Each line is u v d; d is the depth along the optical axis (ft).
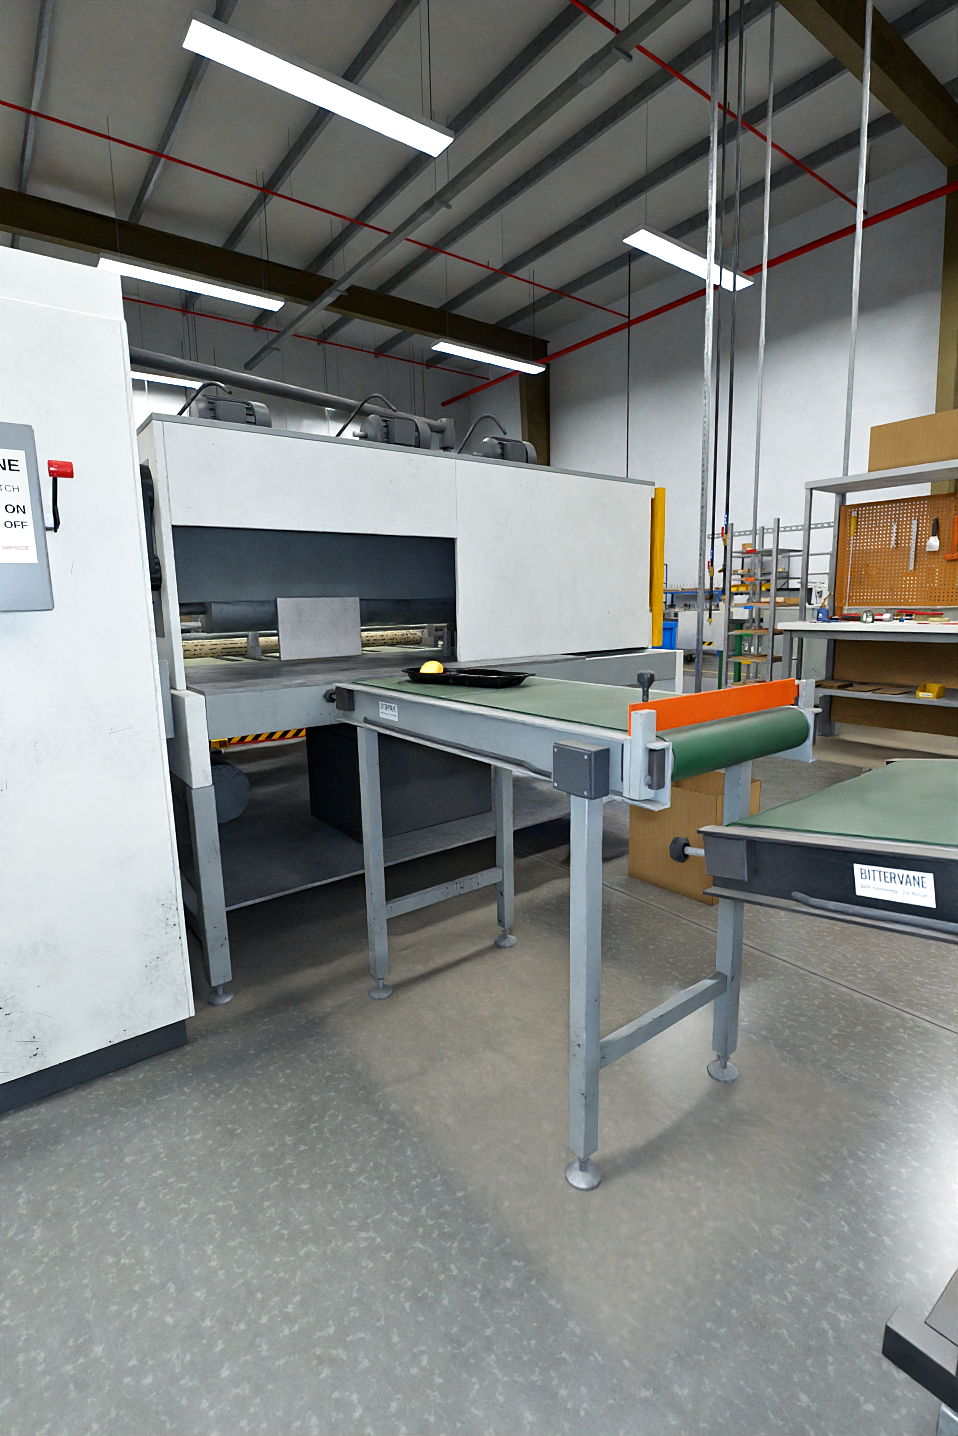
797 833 3.011
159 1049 5.380
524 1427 2.864
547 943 7.046
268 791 10.264
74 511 4.532
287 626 7.813
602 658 8.523
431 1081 5.030
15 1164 4.304
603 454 48.619
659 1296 3.412
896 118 27.843
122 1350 3.192
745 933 7.157
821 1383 2.996
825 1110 4.644
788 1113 4.627
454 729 4.774
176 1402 2.973
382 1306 3.393
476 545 7.773
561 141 29.735
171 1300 3.432
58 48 23.880
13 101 26.344
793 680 4.203
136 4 22.215
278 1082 5.046
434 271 41.447
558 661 8.064
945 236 28.712
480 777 8.865
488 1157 4.321
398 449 7.023
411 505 7.197
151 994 5.228
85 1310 3.382
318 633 8.054
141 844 5.053
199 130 28.445
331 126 28.459
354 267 34.363
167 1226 3.858
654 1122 4.582
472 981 6.364
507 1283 3.500
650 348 44.353
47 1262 3.640
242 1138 4.510
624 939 7.093
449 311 45.743
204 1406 2.958
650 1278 3.507
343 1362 3.135
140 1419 2.908
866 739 16.660
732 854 3.177
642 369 45.058
